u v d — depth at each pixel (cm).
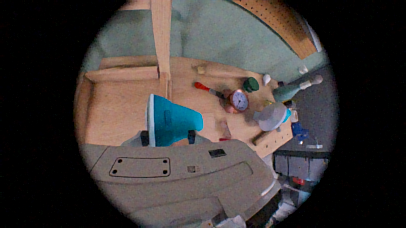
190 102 35.4
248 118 44.5
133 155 5.6
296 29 21.1
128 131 22.9
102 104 20.9
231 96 37.6
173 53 36.8
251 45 35.8
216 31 28.6
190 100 35.6
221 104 40.5
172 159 6.5
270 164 153.3
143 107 26.5
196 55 40.7
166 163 6.0
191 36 29.7
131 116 24.3
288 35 25.1
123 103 24.1
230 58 45.1
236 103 39.3
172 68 36.3
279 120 31.5
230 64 50.3
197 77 39.7
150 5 8.6
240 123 41.7
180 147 8.2
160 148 7.4
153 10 9.2
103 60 24.7
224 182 5.5
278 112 32.8
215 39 32.4
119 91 24.3
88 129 17.0
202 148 8.6
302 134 58.3
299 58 40.9
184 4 17.4
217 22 24.8
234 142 10.6
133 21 17.8
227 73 42.7
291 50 35.6
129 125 23.5
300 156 104.3
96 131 18.2
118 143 20.7
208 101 38.5
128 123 23.5
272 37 29.7
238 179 5.8
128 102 24.9
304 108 70.6
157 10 9.4
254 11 18.5
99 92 21.0
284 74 63.1
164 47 17.6
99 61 25.5
